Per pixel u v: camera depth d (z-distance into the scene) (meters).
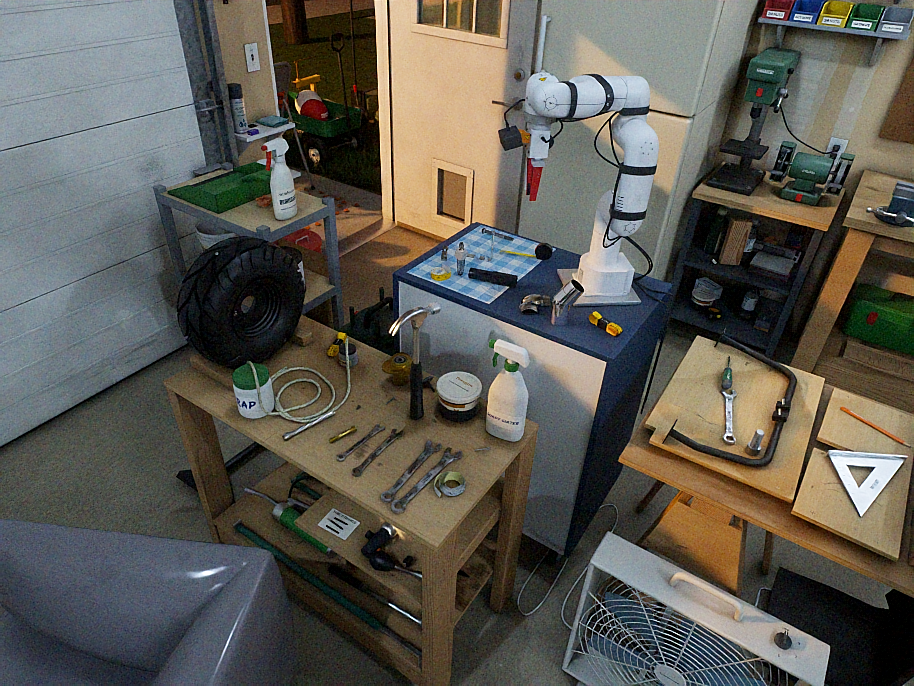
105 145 2.364
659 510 2.329
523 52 3.091
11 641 1.377
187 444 1.793
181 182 2.688
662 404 1.625
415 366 1.487
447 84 3.436
